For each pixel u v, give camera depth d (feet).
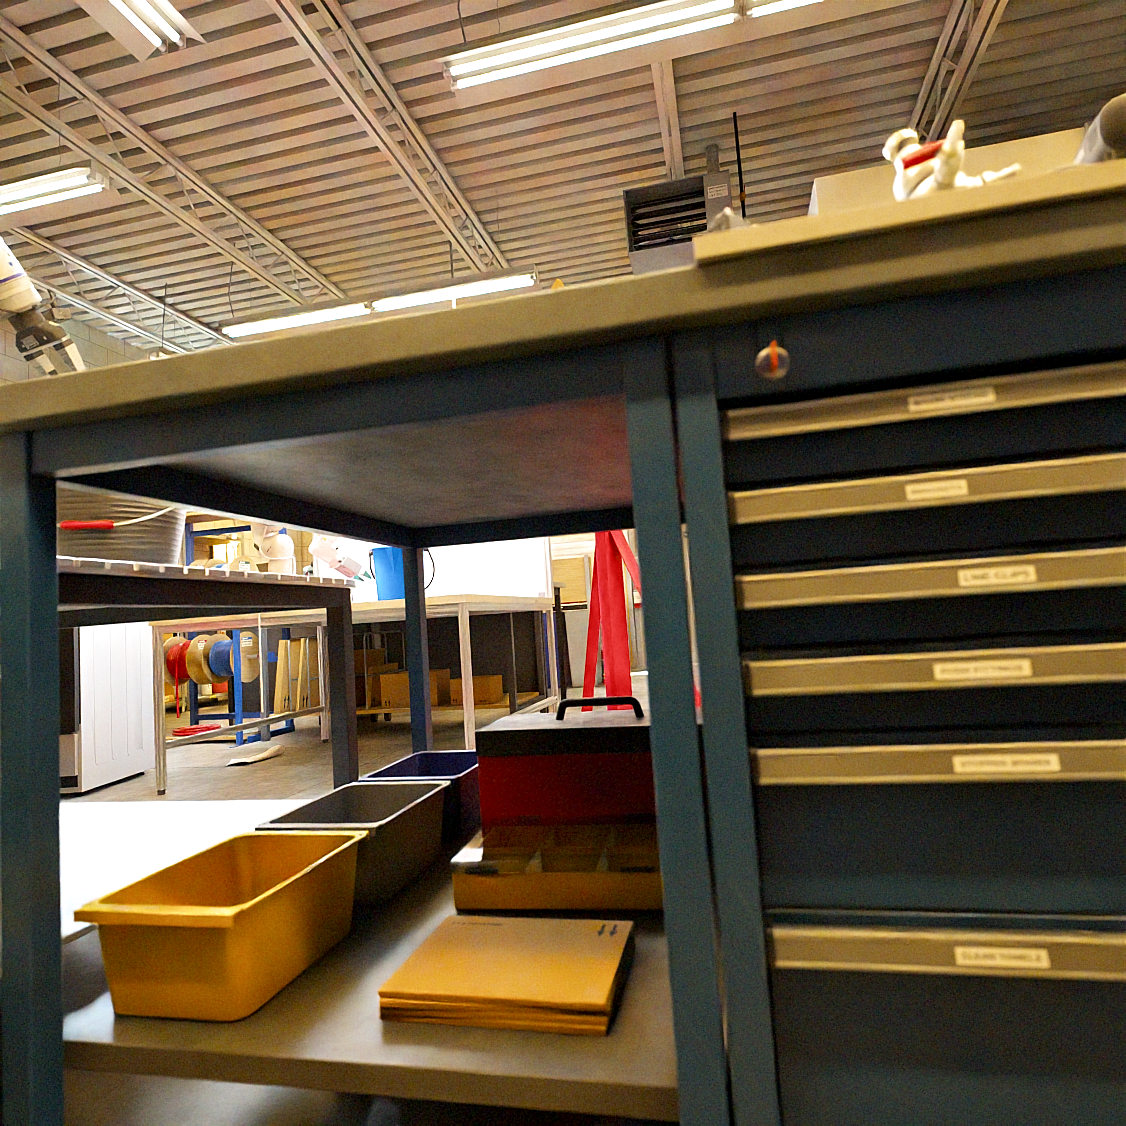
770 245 2.025
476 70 10.293
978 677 1.971
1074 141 11.381
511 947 2.936
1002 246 1.917
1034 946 1.907
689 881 2.074
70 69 12.466
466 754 5.700
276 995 2.891
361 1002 2.791
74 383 2.580
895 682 2.017
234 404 2.539
